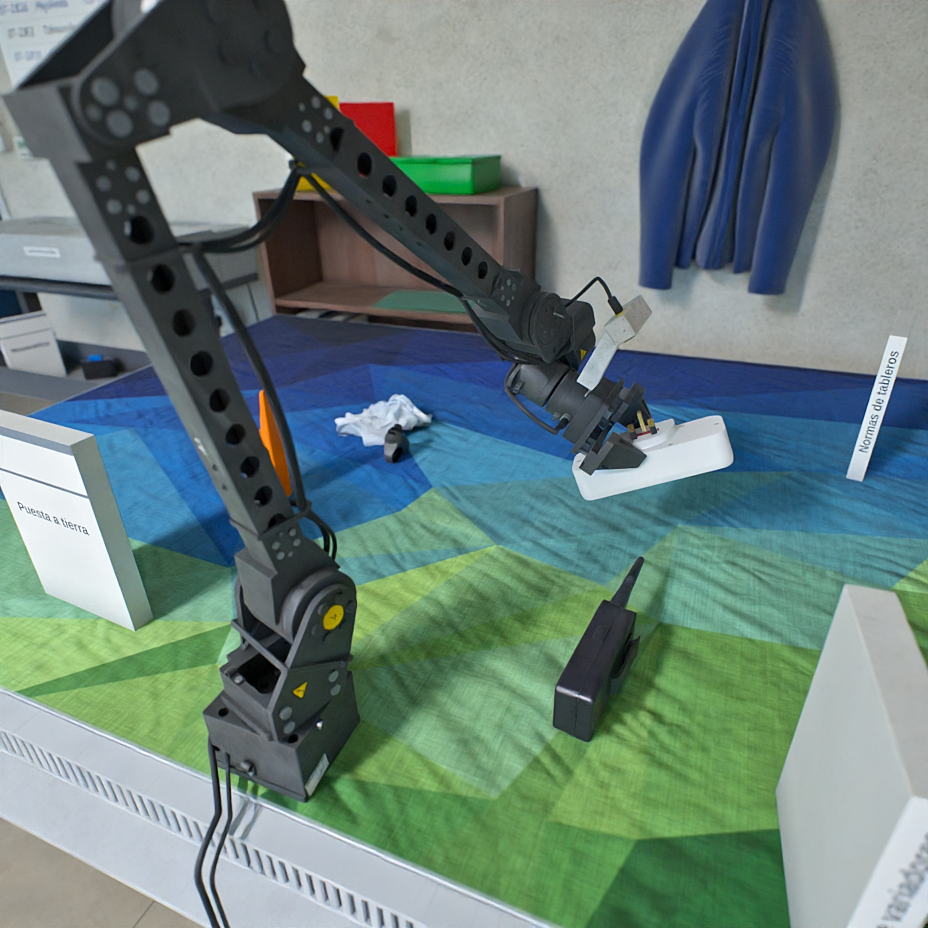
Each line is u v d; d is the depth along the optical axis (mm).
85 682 646
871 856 324
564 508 919
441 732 584
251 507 442
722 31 1420
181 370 373
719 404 1242
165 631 710
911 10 1380
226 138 2170
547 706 608
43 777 1085
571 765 552
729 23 1414
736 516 891
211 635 703
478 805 521
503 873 473
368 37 1844
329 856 490
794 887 441
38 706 623
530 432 1147
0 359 2294
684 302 1829
